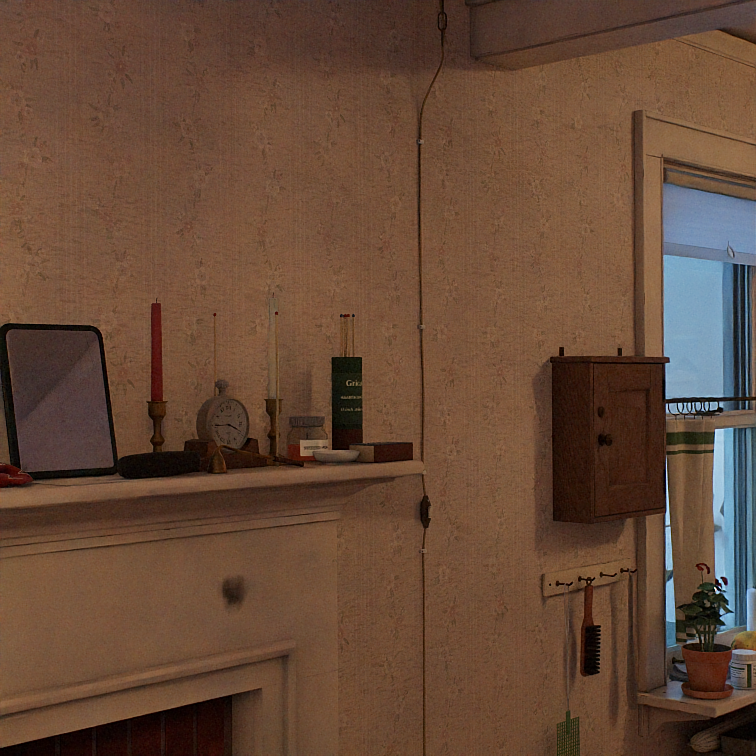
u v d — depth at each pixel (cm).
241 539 240.2
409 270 289.0
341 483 247.8
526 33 293.5
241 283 253.9
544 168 325.4
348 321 263.1
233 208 252.5
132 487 208.8
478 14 302.6
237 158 253.3
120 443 233.2
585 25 283.1
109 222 231.8
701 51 381.2
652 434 339.5
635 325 354.5
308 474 236.7
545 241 325.5
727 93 392.2
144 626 224.4
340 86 273.8
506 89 314.5
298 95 265.1
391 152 285.0
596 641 331.3
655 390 340.7
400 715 286.0
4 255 216.7
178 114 243.0
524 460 318.7
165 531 227.0
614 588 346.7
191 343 244.9
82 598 215.4
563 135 331.3
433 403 294.5
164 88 240.7
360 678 277.0
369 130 280.0
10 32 217.8
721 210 391.5
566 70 332.4
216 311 249.3
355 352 276.5
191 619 231.8
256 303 256.6
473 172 305.3
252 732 245.3
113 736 229.2
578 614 334.8
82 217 227.8
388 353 283.9
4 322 216.7
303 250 265.8
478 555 305.7
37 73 221.5
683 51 373.9
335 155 272.6
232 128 252.5
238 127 253.5
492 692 309.2
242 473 226.4
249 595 241.6
